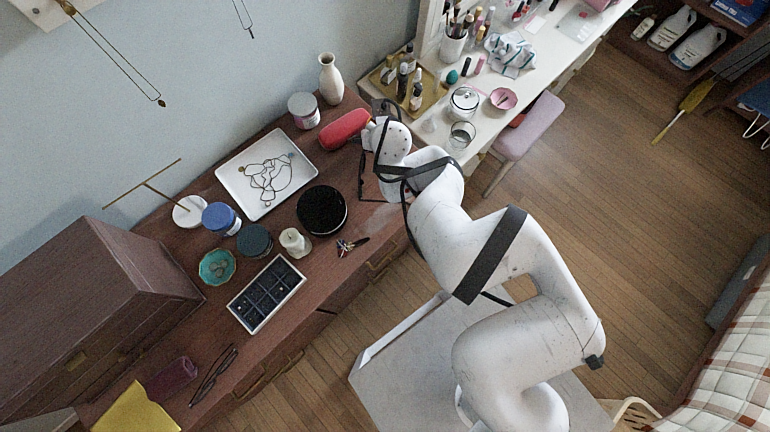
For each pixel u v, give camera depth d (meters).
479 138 1.065
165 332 0.756
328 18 0.859
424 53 1.162
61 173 0.643
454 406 0.817
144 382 0.739
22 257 0.710
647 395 1.487
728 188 1.827
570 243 1.722
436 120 1.088
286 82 0.914
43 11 0.452
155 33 0.587
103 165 0.695
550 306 0.380
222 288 0.809
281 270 0.817
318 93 1.003
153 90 0.658
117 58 0.572
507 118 1.091
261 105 0.907
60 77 0.532
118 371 0.717
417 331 0.876
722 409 1.086
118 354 0.658
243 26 0.659
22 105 0.522
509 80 1.143
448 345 0.864
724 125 1.964
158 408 0.720
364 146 0.769
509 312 0.396
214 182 0.904
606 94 2.038
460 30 1.035
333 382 1.503
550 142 1.924
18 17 0.450
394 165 0.617
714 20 1.713
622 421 1.442
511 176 1.851
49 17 0.460
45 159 0.604
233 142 0.931
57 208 0.688
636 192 1.819
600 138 1.933
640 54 2.061
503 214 0.413
